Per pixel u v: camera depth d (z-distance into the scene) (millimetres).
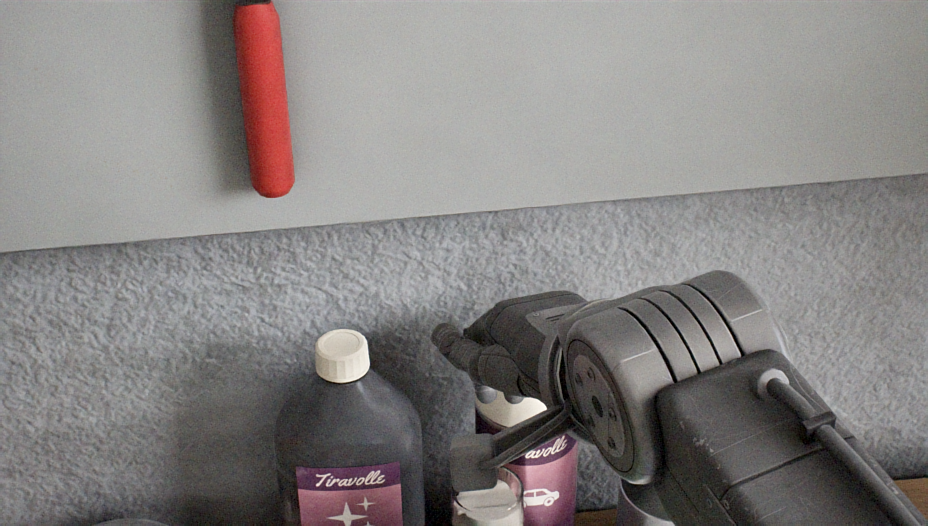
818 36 813
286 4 756
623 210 887
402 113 801
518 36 785
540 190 843
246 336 897
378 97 793
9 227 805
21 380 889
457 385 947
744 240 914
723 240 912
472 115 808
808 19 806
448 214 844
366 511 881
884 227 925
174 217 817
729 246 915
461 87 798
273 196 794
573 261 904
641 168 845
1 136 774
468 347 707
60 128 776
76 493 946
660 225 898
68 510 953
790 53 817
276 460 873
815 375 988
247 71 750
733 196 893
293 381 923
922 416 1022
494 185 836
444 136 813
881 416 1017
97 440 924
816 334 967
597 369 534
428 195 833
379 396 850
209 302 878
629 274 916
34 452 922
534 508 885
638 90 815
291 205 824
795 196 900
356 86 788
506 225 881
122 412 915
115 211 809
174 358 898
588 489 1016
